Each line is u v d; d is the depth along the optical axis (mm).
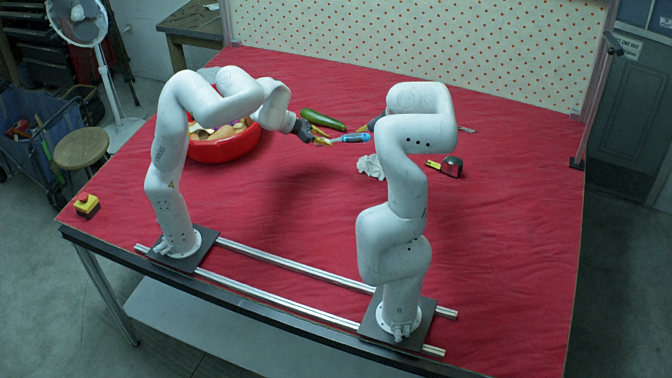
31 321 2464
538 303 1455
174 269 1593
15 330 2417
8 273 2694
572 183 1809
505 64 2094
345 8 2225
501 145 1969
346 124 2082
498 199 1765
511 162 1898
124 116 3742
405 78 2313
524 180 1828
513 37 1997
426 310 1433
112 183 1883
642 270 2576
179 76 1262
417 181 1075
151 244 1667
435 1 2037
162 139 1292
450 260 1588
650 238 2736
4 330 2412
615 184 2943
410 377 2004
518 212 1718
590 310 2428
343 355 2090
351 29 2287
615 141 2764
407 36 2200
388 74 2339
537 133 2020
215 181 1872
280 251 1636
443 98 1120
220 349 2119
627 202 2954
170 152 1321
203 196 1819
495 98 2195
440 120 1067
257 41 2533
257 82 1426
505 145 1969
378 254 1136
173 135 1282
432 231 1674
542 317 1419
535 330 1390
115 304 2160
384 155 1065
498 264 1567
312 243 1656
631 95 2536
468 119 2090
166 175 1407
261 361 2078
